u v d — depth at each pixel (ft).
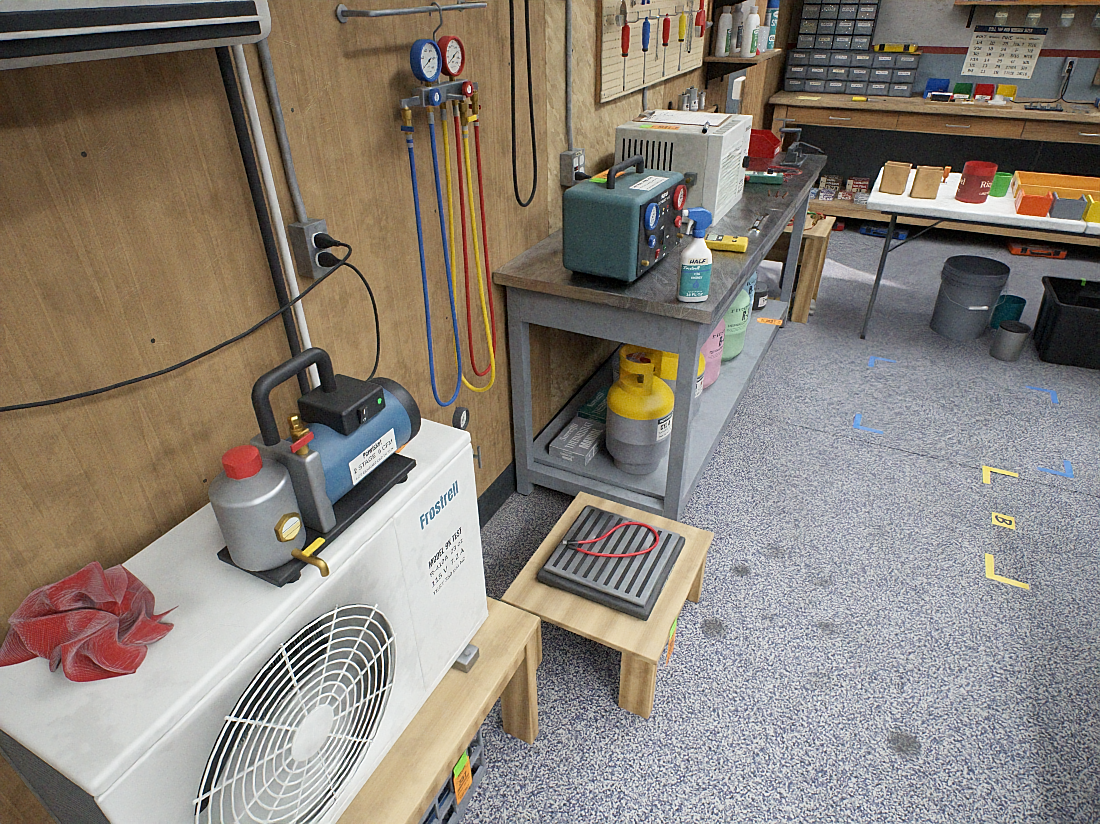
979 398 10.175
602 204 6.092
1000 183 10.432
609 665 6.346
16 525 3.339
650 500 7.612
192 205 3.766
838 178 17.241
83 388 3.471
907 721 5.832
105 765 2.347
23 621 2.720
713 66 11.408
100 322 3.469
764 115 16.381
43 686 2.613
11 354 3.142
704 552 6.377
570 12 6.847
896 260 15.022
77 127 3.163
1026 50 14.857
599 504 6.975
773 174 9.391
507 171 6.606
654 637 5.571
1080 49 14.456
